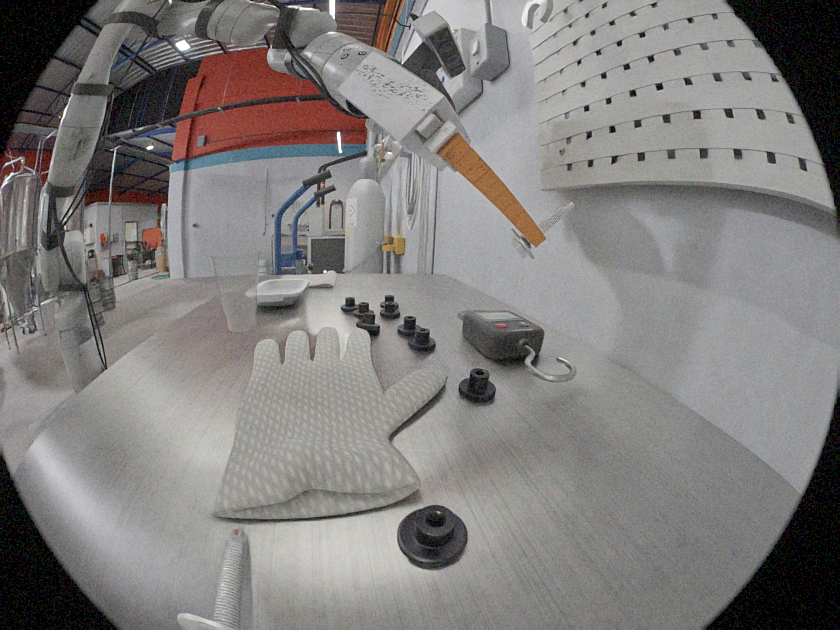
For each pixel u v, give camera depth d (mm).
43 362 807
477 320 301
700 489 69
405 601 59
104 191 6782
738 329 108
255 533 78
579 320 327
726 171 87
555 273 374
